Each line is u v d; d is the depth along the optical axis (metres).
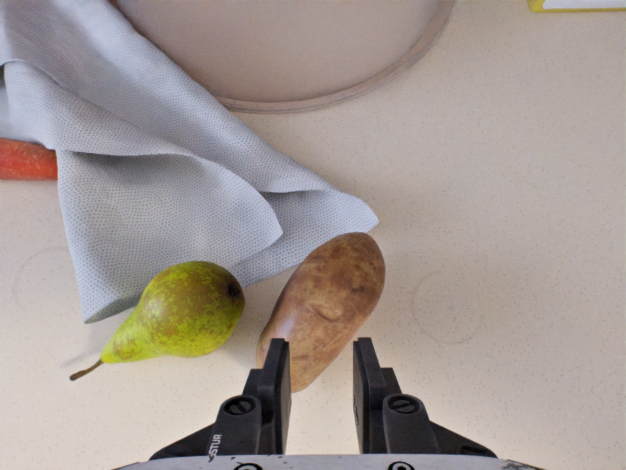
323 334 0.210
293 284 0.228
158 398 0.250
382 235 0.283
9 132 0.316
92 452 0.240
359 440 0.135
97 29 0.322
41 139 0.281
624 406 0.242
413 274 0.273
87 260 0.244
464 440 0.107
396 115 0.317
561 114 0.314
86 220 0.252
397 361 0.254
